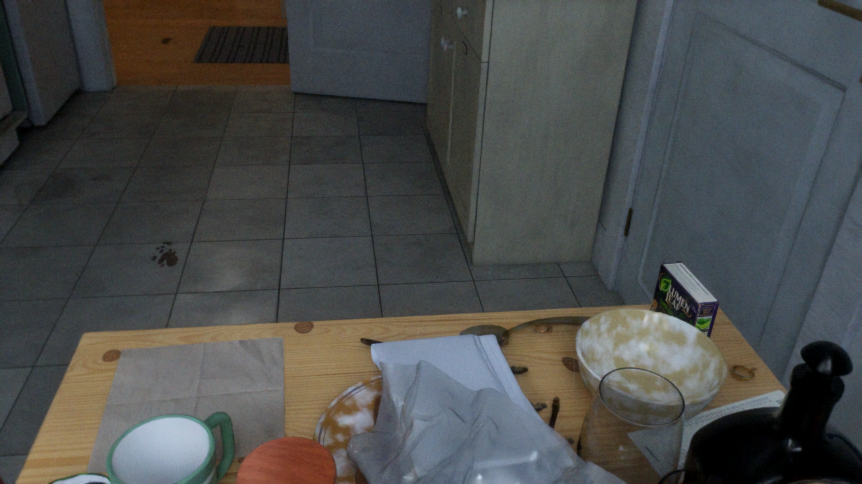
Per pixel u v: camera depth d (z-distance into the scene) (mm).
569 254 2357
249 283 2181
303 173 2863
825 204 1272
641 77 1945
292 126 3285
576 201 2256
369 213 2600
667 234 1879
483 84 2017
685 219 1780
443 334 821
